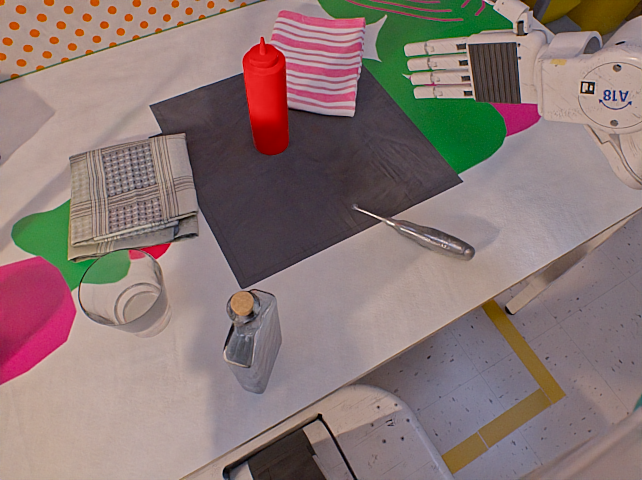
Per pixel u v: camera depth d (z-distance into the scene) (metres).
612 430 0.117
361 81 0.778
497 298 1.364
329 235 0.626
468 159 0.704
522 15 0.460
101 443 0.488
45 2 0.685
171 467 0.480
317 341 0.554
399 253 0.618
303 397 0.521
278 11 0.866
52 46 0.743
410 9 0.885
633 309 1.362
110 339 0.544
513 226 0.646
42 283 0.576
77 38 0.754
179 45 0.808
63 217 0.625
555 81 0.428
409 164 0.693
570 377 1.254
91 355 0.534
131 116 0.721
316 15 0.864
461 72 0.553
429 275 0.603
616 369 1.270
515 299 1.275
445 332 1.306
